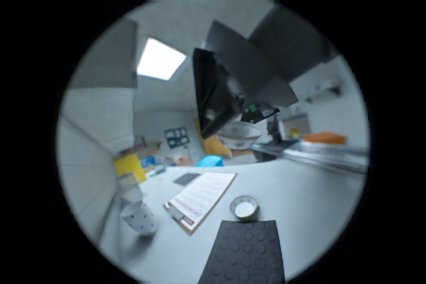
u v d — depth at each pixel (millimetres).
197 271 59
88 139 215
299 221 84
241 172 374
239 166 442
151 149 2012
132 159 634
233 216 169
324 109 545
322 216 62
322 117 622
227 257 77
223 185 318
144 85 1098
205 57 58
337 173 100
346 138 308
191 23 433
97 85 98
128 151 1387
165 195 355
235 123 142
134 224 117
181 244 115
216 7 292
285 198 151
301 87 860
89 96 96
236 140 85
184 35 561
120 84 154
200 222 172
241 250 84
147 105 1739
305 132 1083
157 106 2032
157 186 489
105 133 306
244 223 138
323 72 343
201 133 112
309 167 190
